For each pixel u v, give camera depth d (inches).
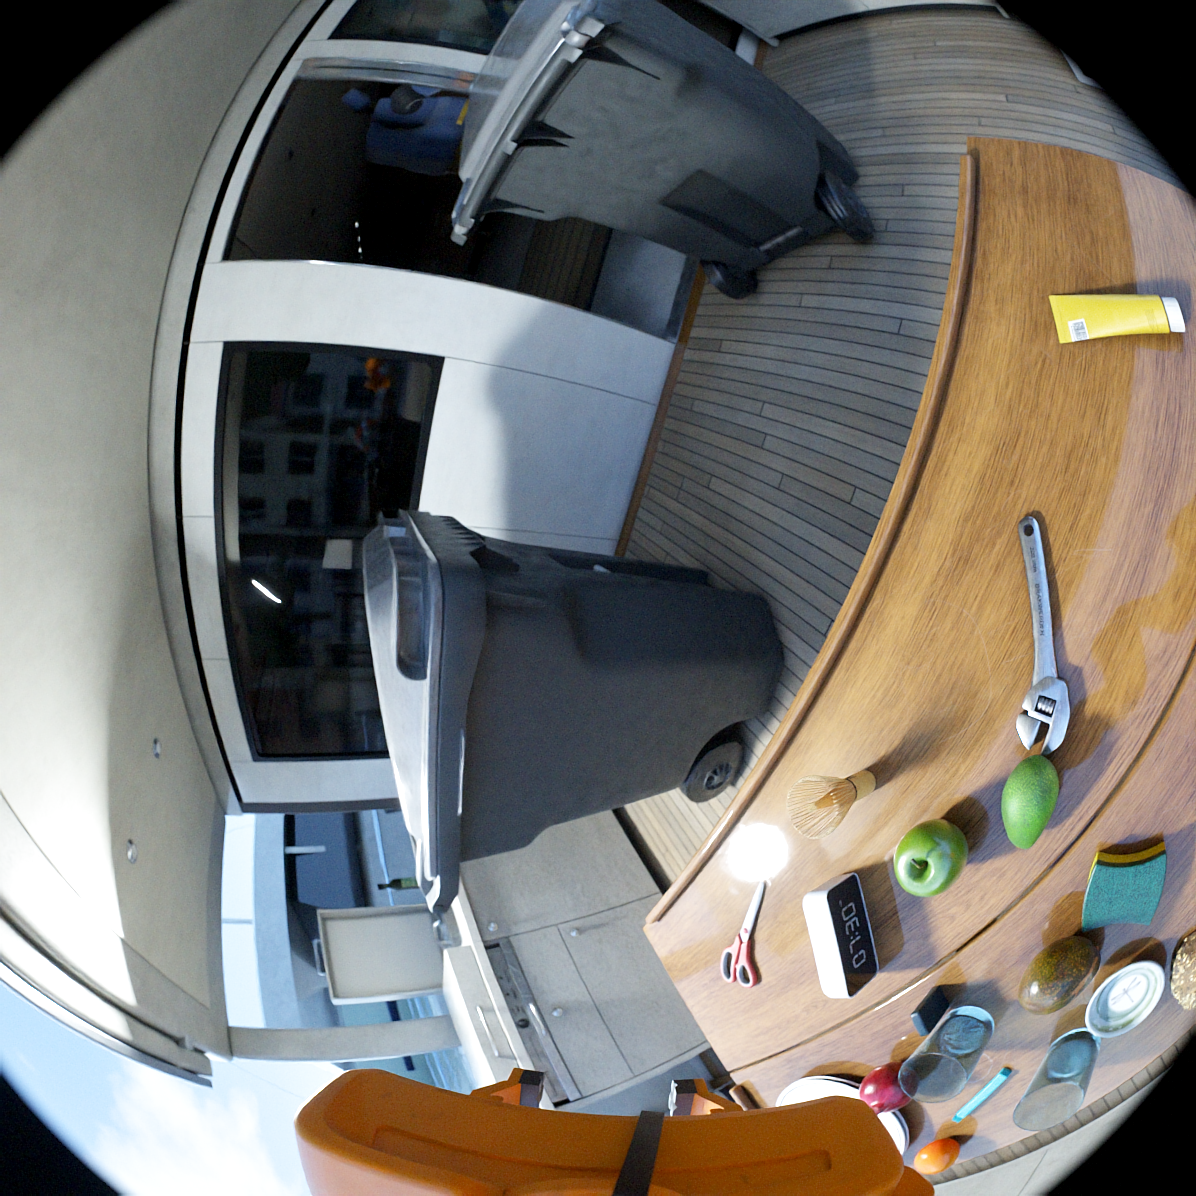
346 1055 47.13
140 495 43.68
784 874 20.39
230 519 76.64
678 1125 3.57
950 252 27.51
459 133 51.23
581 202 37.90
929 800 14.15
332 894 139.49
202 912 51.35
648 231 43.05
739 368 58.67
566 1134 3.40
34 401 15.69
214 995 42.52
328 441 301.65
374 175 148.72
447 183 166.54
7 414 12.28
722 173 31.23
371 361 229.64
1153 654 6.32
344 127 61.82
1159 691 5.96
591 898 64.91
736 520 61.06
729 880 23.87
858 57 21.39
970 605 13.32
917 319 33.87
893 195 30.63
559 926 59.20
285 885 134.02
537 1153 2.91
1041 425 9.86
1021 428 10.66
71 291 14.65
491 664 33.72
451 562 31.35
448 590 29.42
